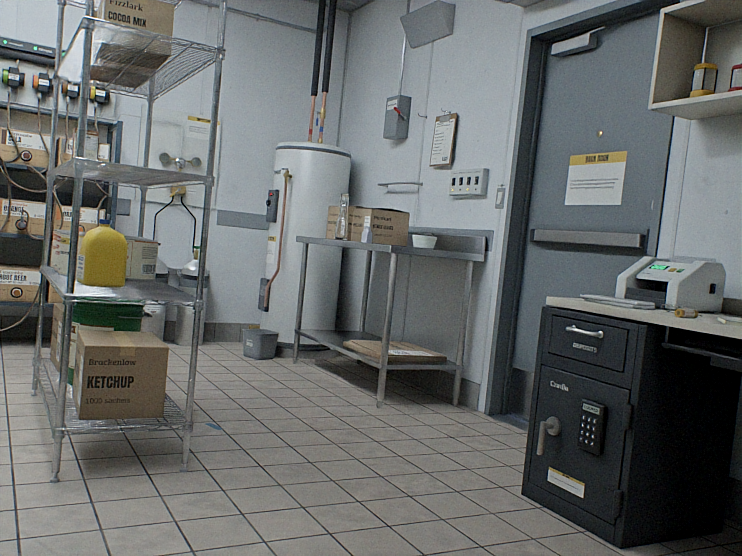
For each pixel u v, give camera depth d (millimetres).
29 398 3289
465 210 4164
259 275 5549
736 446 2610
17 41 4530
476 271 4035
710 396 2357
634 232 3197
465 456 3040
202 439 2911
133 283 2881
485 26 4104
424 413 3751
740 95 2389
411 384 4502
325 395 3941
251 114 5391
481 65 4114
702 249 2777
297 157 5003
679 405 2287
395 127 4752
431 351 4135
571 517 2403
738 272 2641
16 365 3946
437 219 4419
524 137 3775
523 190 3808
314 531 2114
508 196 3808
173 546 1930
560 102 3666
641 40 3234
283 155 5069
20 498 2156
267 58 5408
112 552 1864
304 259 4757
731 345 2095
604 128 3392
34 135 4307
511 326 3853
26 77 4595
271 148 5493
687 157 2862
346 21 5691
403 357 3890
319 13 5275
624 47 3318
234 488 2398
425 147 4593
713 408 2370
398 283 4790
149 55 2636
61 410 2295
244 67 5330
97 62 2853
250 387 3957
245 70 5336
